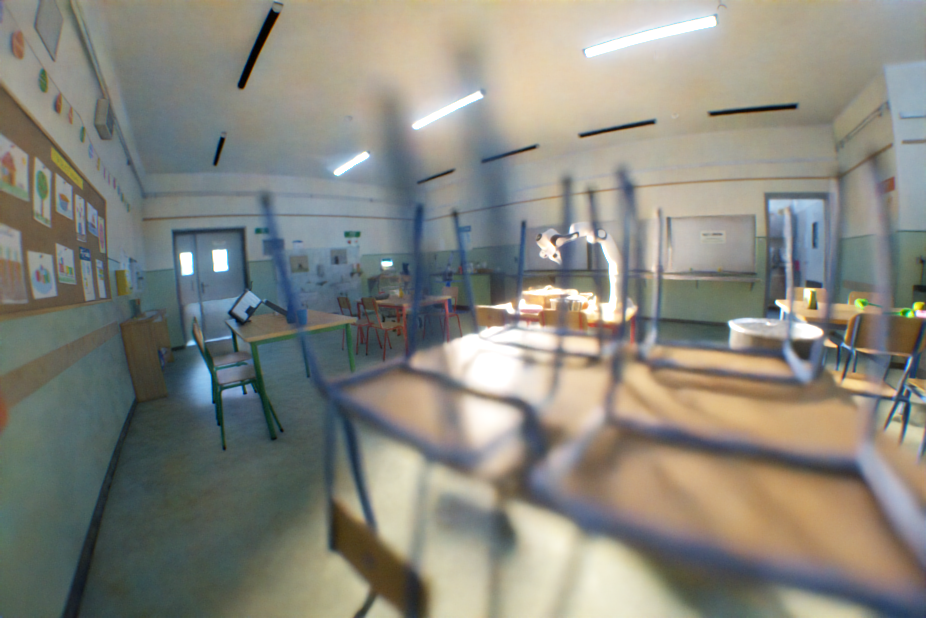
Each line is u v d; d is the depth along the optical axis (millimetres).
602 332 755
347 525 570
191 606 581
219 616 581
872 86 1300
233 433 1794
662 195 4307
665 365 685
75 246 1094
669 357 755
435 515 1181
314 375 640
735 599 538
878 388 205
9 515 325
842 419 310
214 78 2039
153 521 889
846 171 2117
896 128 1164
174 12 1150
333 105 3134
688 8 1431
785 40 1360
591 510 277
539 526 1073
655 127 3768
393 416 555
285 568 841
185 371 3094
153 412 1949
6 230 489
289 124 3387
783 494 222
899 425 873
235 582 728
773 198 3149
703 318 4150
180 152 3265
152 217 3698
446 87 3023
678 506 264
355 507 1220
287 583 777
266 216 539
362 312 7029
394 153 261
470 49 178
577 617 654
